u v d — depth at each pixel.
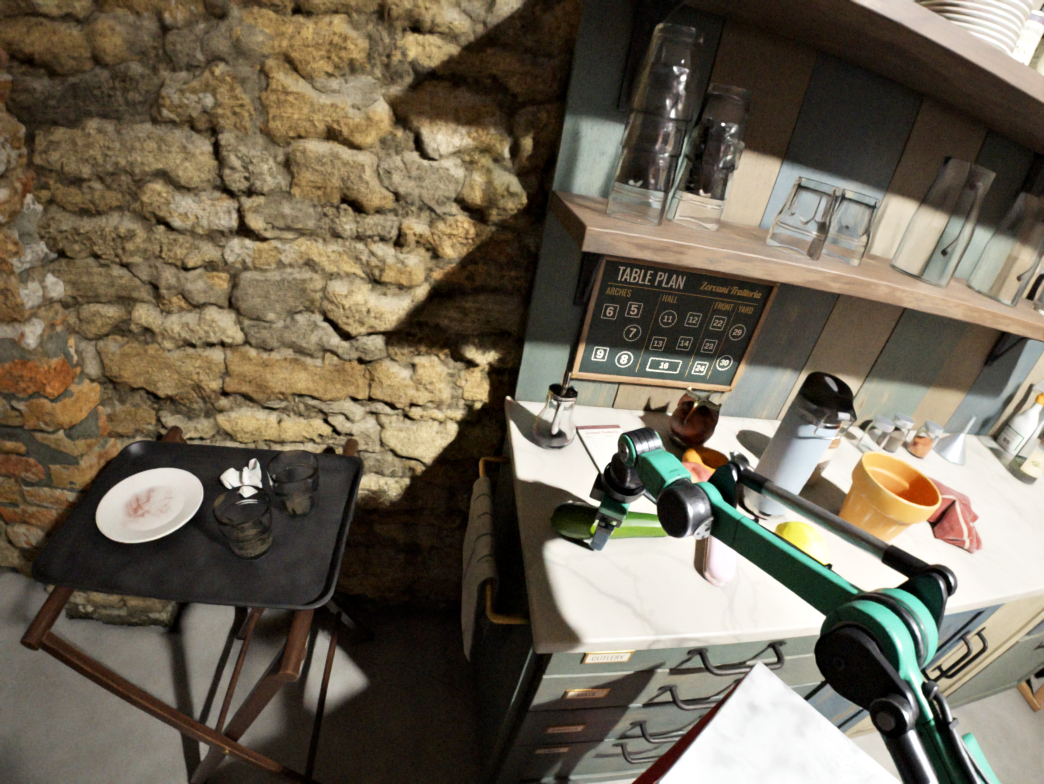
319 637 1.342
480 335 0.943
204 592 0.618
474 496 0.860
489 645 1.036
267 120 0.673
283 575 0.667
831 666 0.270
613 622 0.562
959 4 0.448
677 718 0.811
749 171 0.724
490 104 0.702
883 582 0.666
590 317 0.837
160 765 0.964
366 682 1.257
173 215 0.736
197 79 0.632
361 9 0.610
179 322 0.841
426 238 0.810
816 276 0.574
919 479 0.715
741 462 0.450
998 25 0.441
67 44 0.559
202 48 0.605
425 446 1.056
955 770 0.210
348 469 0.873
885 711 0.222
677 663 0.665
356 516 1.179
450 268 0.854
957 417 1.109
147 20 0.576
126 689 0.609
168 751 0.996
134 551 0.646
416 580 1.376
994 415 1.125
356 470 0.865
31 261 0.695
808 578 0.340
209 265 0.805
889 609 0.270
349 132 0.687
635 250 0.538
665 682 0.702
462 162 0.768
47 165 0.664
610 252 0.537
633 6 0.583
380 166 0.736
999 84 0.454
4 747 0.878
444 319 0.898
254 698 0.664
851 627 0.269
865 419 1.070
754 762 0.433
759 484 0.421
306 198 0.756
